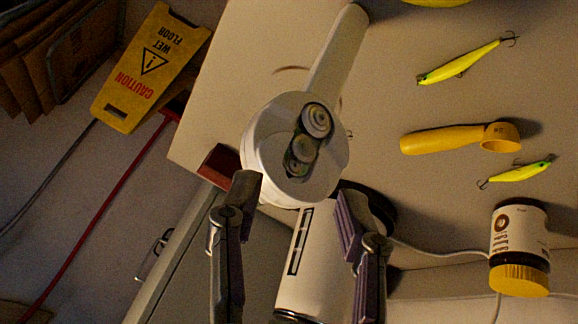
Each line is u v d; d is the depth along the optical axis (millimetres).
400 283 744
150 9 1642
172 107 1917
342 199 151
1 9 1581
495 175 403
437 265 675
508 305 520
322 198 202
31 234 1462
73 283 1472
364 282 104
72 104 1758
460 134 351
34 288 1399
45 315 1371
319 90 231
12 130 1573
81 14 1388
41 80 1389
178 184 1877
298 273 489
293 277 491
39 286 1409
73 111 1749
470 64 283
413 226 579
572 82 272
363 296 98
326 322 437
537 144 339
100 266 1556
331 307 453
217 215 116
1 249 1400
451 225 532
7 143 1545
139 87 1473
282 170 190
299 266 494
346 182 533
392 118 391
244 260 735
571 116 297
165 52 1533
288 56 372
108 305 1508
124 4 1664
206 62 429
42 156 1598
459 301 614
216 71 437
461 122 358
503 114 328
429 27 286
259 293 724
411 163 444
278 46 365
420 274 707
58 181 1597
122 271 1595
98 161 1725
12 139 1560
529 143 342
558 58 260
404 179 479
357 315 96
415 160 436
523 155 359
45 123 1657
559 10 234
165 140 1934
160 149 1902
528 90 294
